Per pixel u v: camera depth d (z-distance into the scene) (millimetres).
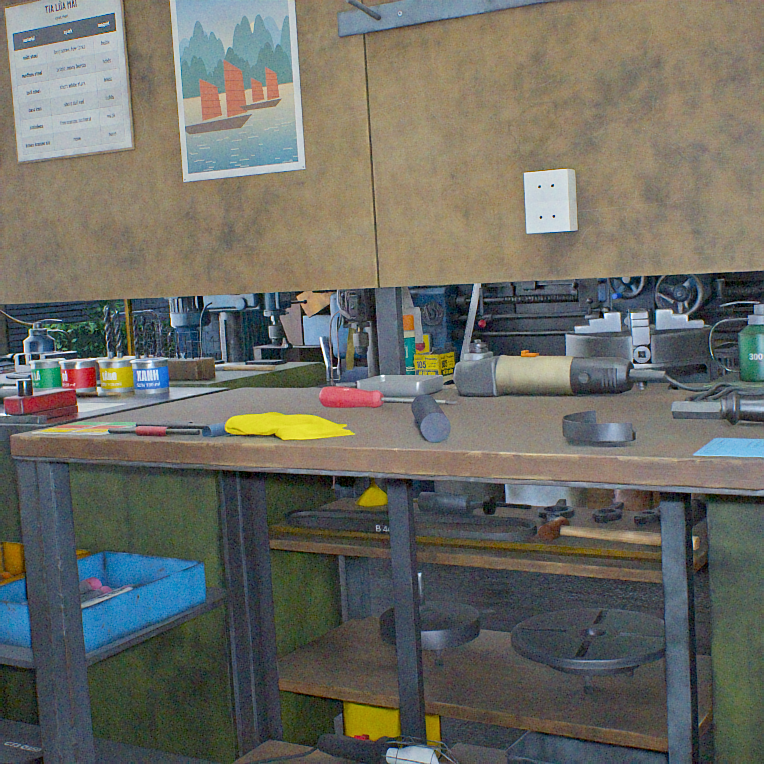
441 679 2231
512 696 2125
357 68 1971
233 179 2125
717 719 1846
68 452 1633
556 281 4568
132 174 2240
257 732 2193
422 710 2082
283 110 2053
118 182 2260
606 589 3704
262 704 2205
